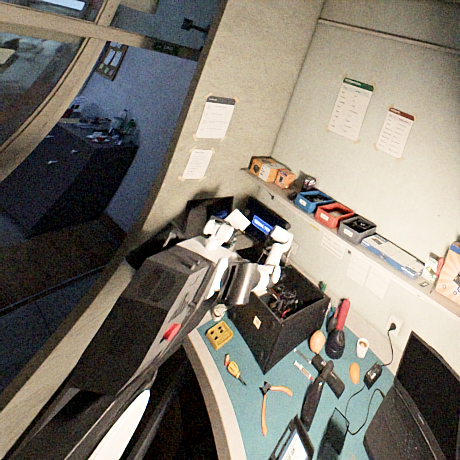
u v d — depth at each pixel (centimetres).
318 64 270.1
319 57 271.2
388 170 218.6
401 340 190.8
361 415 164.8
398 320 191.0
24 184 384.4
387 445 158.8
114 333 129.9
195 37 373.4
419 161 209.3
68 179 358.8
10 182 394.5
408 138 216.4
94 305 205.2
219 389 159.7
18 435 211.5
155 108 385.1
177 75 375.8
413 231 201.6
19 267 327.2
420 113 216.0
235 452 148.1
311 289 205.4
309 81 270.9
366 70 245.0
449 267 170.9
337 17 270.8
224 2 215.4
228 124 235.0
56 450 128.5
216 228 149.5
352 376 174.9
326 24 275.3
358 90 244.3
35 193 371.7
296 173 256.8
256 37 237.2
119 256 207.1
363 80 244.4
